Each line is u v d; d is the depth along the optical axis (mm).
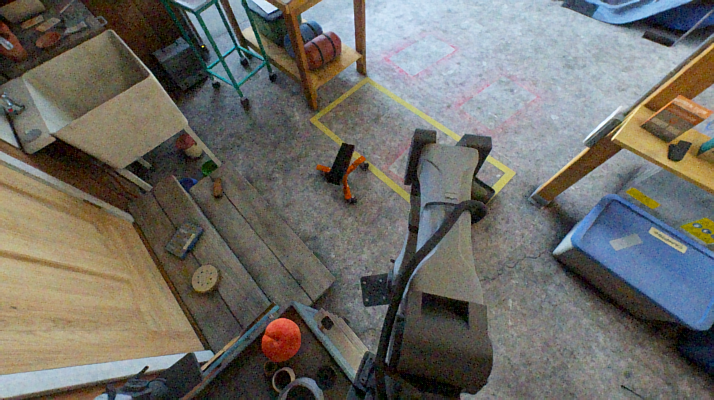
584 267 1431
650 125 966
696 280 1222
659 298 1197
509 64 2285
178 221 1483
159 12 2252
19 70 1357
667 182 1451
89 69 1520
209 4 1688
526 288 1515
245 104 2316
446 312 240
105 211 1348
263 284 1471
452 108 2128
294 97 2329
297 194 1905
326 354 609
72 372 624
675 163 919
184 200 1539
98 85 1588
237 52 2670
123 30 2169
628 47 2255
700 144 942
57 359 634
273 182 1966
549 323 1431
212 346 1192
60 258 872
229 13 2233
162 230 1467
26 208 915
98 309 853
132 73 1663
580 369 1334
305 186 1929
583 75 2163
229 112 2316
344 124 2150
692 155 927
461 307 251
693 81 897
